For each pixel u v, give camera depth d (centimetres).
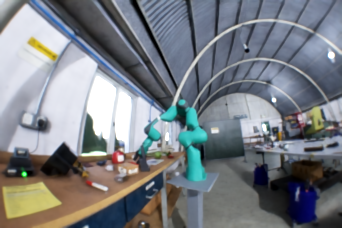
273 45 350.8
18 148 13.5
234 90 856.8
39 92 35.7
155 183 63.7
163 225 64.4
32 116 29.3
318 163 63.0
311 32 177.1
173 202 108.6
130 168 50.8
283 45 323.0
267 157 306.3
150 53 124.0
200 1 148.8
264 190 117.0
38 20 23.7
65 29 45.2
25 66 24.0
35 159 25.7
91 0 45.7
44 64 37.2
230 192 145.0
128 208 33.9
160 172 73.4
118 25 74.8
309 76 318.3
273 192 101.4
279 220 49.5
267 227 49.3
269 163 236.7
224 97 936.8
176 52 188.1
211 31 244.0
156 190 58.8
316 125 120.6
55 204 11.4
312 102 358.0
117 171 54.2
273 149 128.8
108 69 106.1
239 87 786.9
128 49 106.2
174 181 64.8
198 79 377.9
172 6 116.5
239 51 413.5
